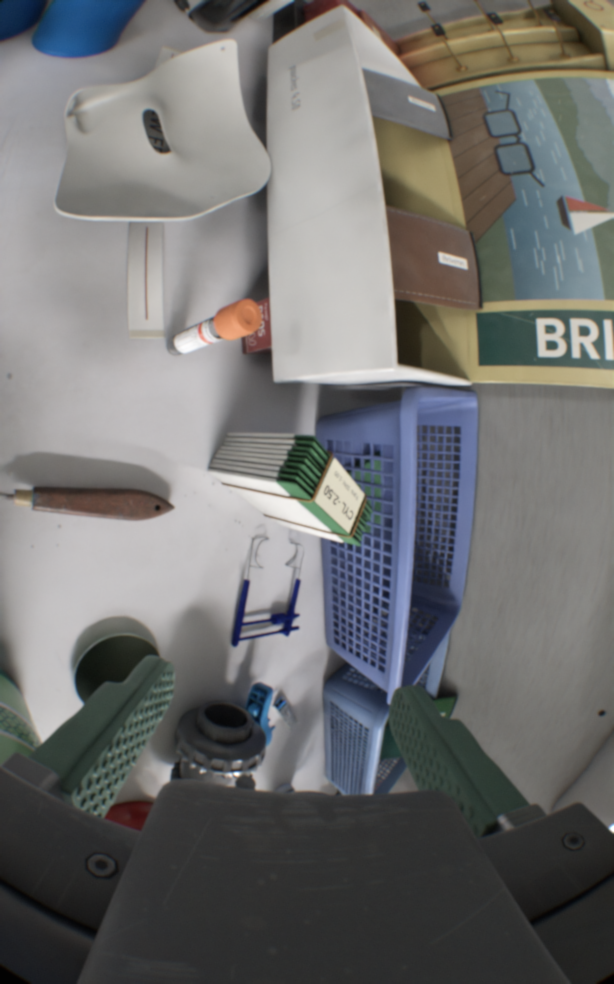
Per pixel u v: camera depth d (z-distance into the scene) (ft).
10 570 0.420
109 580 0.575
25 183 0.295
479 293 0.763
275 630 0.972
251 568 0.872
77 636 0.520
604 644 1.026
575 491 1.070
